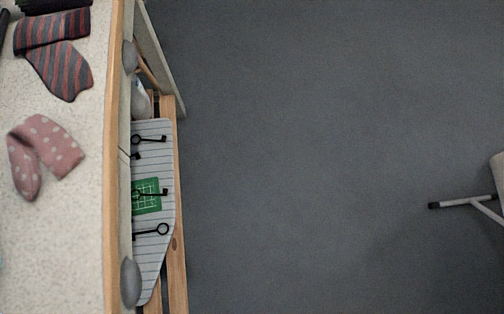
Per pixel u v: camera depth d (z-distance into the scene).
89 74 0.501
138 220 1.028
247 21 1.615
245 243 1.309
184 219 1.331
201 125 1.448
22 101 0.494
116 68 0.529
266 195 1.365
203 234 1.316
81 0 0.537
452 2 1.708
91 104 0.492
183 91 1.495
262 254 1.298
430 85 1.534
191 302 1.243
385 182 1.390
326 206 1.357
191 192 1.363
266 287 1.264
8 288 0.413
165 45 1.567
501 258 1.305
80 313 0.408
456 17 1.674
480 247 1.318
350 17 1.639
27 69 0.511
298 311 1.241
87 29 0.524
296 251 1.304
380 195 1.374
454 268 1.293
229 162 1.403
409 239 1.324
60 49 0.512
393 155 1.425
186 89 1.498
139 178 1.066
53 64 0.503
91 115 0.487
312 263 1.292
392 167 1.410
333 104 1.489
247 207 1.350
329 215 1.346
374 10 1.659
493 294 1.263
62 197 0.451
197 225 1.325
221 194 1.363
